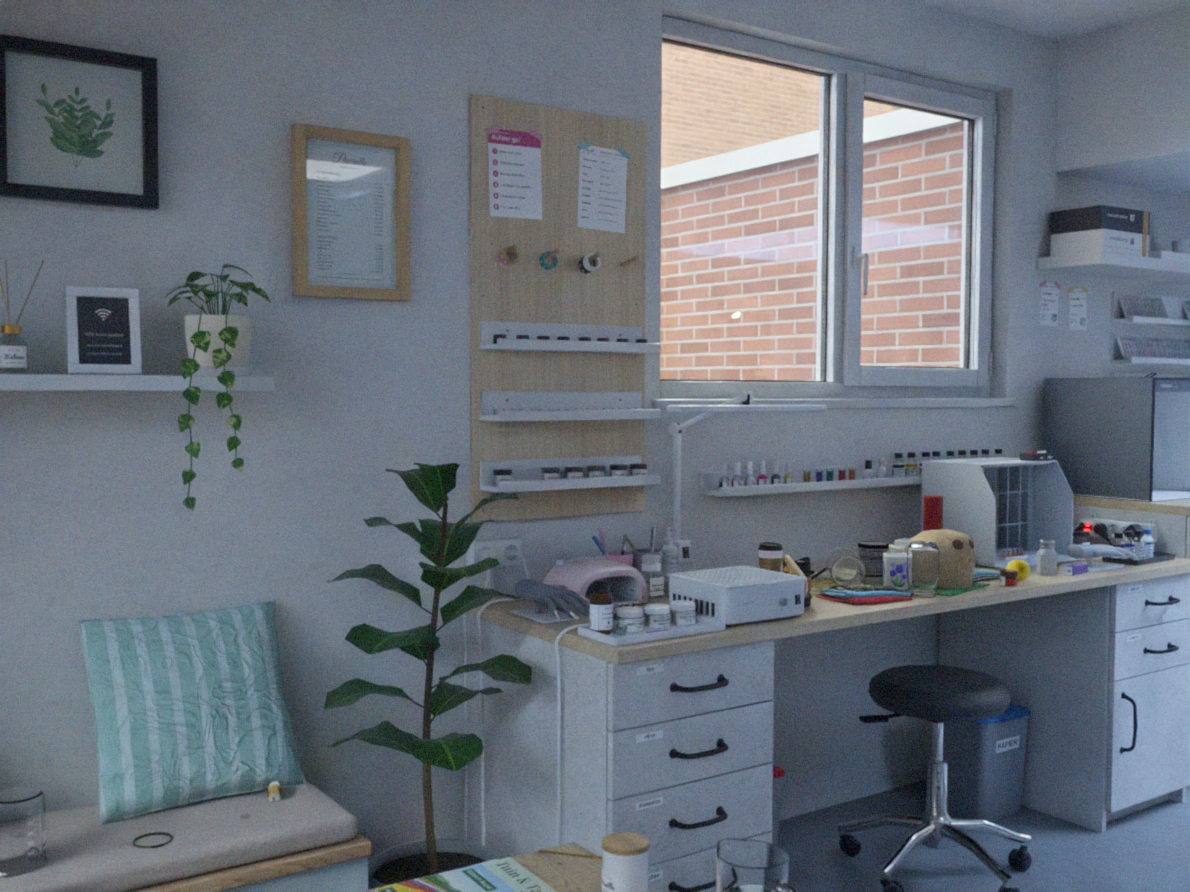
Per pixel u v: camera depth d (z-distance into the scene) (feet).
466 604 8.365
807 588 9.050
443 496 8.039
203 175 8.091
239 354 7.738
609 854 6.086
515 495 8.195
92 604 7.794
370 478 8.889
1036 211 13.424
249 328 7.810
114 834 7.139
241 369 7.730
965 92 12.956
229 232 8.208
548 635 8.338
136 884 6.706
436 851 8.665
